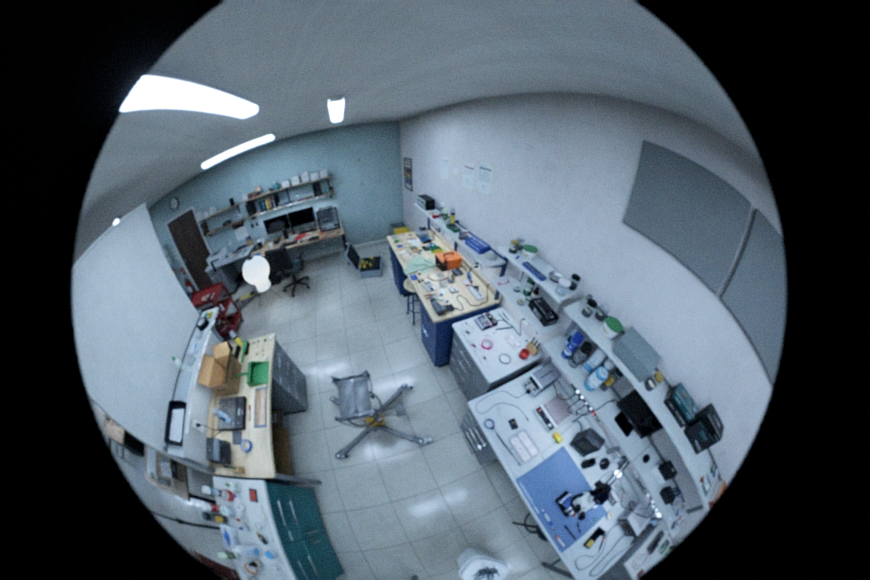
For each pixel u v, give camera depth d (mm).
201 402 871
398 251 2724
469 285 1984
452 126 1883
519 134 1182
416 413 1986
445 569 681
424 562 752
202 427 735
